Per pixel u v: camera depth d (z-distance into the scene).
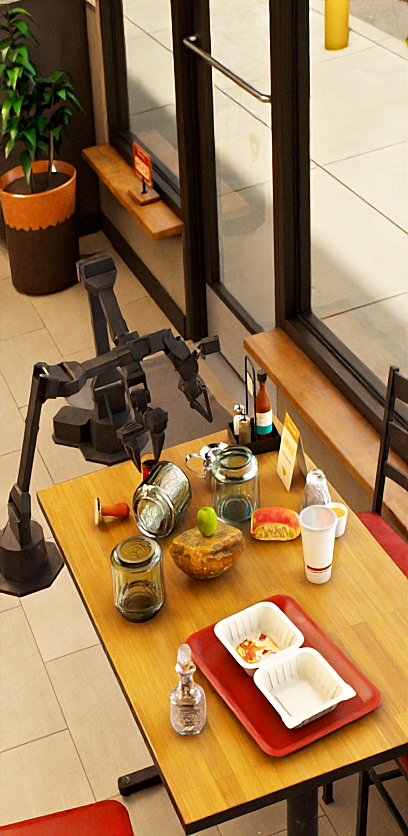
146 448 5.182
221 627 2.915
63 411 3.763
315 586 3.049
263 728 2.711
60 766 3.887
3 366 5.947
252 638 2.930
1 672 4.269
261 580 3.100
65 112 6.210
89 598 3.156
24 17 6.419
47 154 6.721
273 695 2.776
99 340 3.585
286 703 2.748
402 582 3.008
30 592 3.206
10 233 6.399
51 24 6.467
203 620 3.020
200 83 5.278
